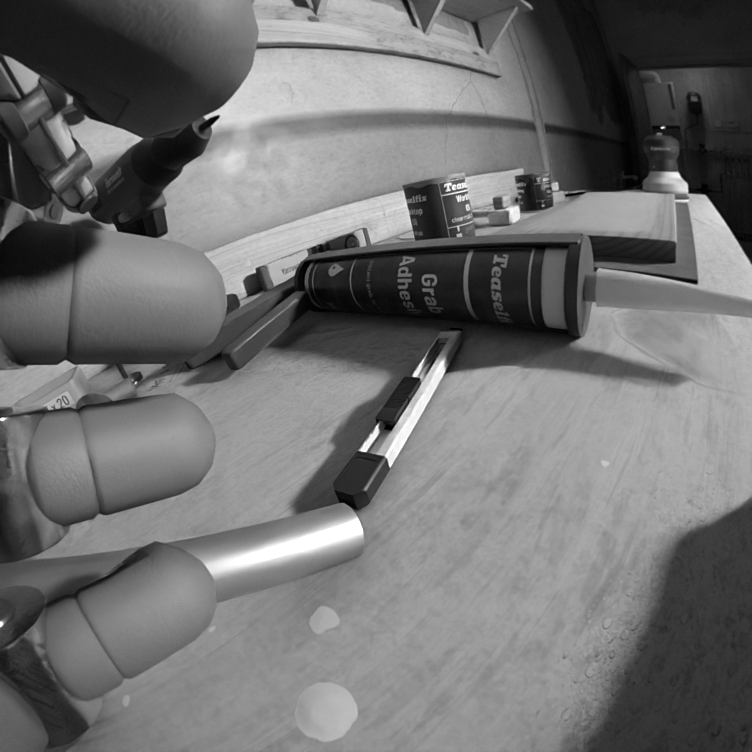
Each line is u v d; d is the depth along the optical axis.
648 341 0.140
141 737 0.053
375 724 0.054
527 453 0.112
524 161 0.987
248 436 0.175
